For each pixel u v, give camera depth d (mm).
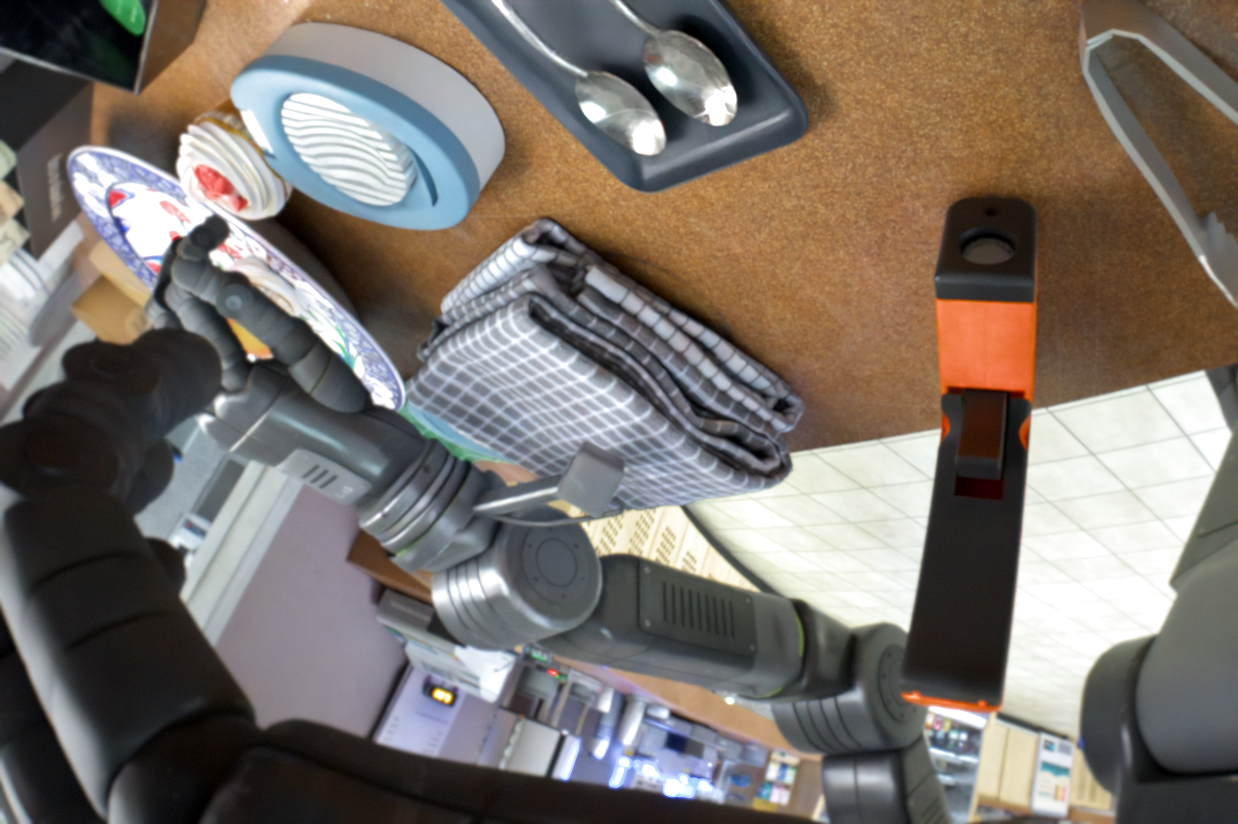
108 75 314
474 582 338
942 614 238
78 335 1290
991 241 261
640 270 376
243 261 488
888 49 246
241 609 1943
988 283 234
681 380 367
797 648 445
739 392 380
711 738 3307
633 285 371
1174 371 321
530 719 2582
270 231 437
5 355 640
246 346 483
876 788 444
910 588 3507
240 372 289
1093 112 240
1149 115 234
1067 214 274
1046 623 3504
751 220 325
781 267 343
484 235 396
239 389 288
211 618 1801
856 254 322
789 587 4016
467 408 394
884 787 441
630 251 367
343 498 328
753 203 317
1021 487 264
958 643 229
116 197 458
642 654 379
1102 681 469
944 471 277
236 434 298
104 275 712
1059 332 323
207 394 88
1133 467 2141
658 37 255
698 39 261
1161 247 272
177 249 308
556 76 292
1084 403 1956
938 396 386
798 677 442
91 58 310
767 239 331
